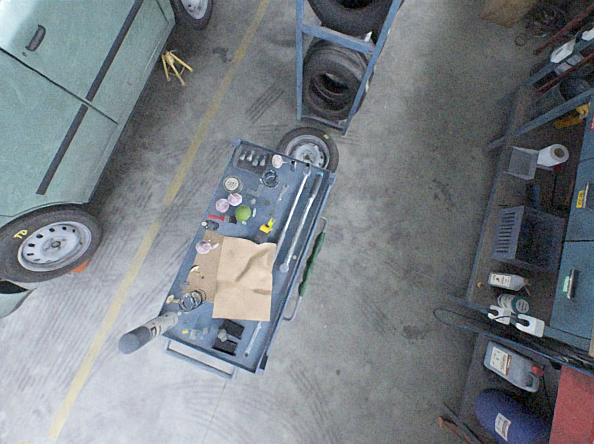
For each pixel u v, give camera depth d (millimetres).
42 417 1493
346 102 1728
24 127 1029
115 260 1666
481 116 1896
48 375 1535
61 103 1127
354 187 1780
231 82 1920
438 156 1832
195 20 1766
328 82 1813
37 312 1600
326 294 1644
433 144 1848
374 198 1767
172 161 1797
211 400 1522
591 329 838
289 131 1677
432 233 1727
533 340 1518
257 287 800
